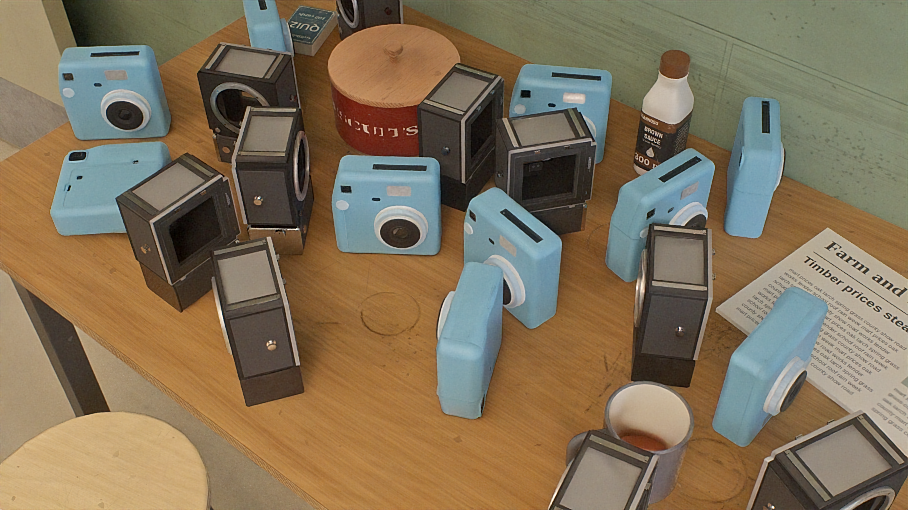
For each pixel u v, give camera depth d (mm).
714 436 1059
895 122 1202
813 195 1304
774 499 884
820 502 839
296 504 1858
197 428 1972
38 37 2137
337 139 1389
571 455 976
